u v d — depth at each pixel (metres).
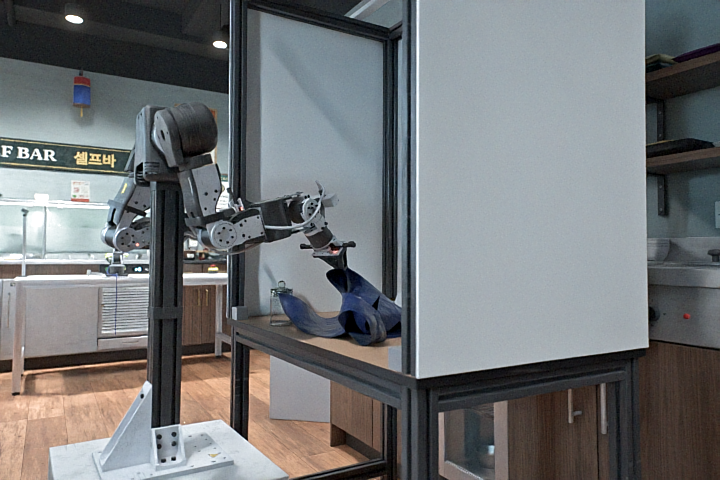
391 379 0.887
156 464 1.112
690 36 1.841
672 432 1.210
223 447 1.271
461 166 0.884
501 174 0.931
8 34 4.980
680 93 1.832
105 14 5.034
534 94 0.979
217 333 4.875
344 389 2.521
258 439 2.731
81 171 5.214
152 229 1.198
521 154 0.958
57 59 5.165
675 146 1.691
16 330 3.612
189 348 5.043
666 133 1.900
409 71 0.873
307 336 1.255
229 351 5.225
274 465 1.162
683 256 1.820
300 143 1.776
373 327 1.103
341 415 2.540
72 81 5.221
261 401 3.438
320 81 1.821
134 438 1.138
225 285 5.152
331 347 1.105
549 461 1.497
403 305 0.863
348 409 2.484
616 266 1.090
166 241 1.182
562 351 0.998
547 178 0.991
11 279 4.340
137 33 5.233
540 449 1.524
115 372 4.292
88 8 4.966
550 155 0.997
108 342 4.639
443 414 1.911
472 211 0.894
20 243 4.972
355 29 1.852
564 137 1.019
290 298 1.399
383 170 1.934
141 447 1.145
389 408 1.863
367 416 2.337
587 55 1.060
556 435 1.478
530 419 1.557
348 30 1.866
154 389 1.161
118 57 5.429
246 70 1.645
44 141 5.071
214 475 1.111
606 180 1.081
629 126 1.125
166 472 1.102
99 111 5.327
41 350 4.391
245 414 1.598
